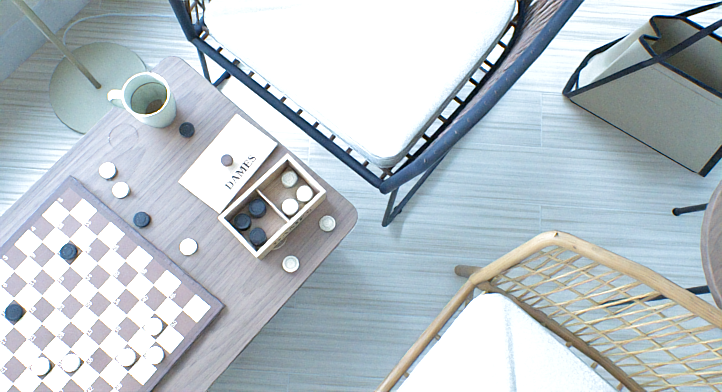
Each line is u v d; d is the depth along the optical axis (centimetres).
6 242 114.9
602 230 161.8
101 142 120.8
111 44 168.4
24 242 114.9
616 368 118.3
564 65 171.6
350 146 125.7
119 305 112.8
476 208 162.4
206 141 121.3
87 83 165.3
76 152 120.3
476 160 165.2
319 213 118.6
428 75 122.1
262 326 113.9
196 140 121.3
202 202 118.6
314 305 156.2
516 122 167.7
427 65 122.6
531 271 110.6
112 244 115.1
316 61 122.8
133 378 110.1
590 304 157.6
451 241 160.4
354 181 163.3
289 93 124.8
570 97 167.6
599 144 166.8
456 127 101.4
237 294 115.0
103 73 166.0
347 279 157.8
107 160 120.1
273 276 115.9
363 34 124.9
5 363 110.2
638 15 175.3
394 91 121.4
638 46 140.0
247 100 167.6
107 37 170.8
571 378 110.6
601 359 118.6
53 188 118.7
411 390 109.8
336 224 118.2
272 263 116.4
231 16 124.5
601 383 110.7
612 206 163.2
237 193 118.5
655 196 164.0
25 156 163.1
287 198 118.5
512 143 166.4
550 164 165.4
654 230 162.0
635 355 112.5
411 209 162.0
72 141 164.2
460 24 124.8
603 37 173.7
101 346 111.2
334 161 164.4
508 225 161.6
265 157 119.6
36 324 111.8
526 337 112.0
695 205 153.7
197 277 115.6
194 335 111.9
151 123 115.2
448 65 122.7
